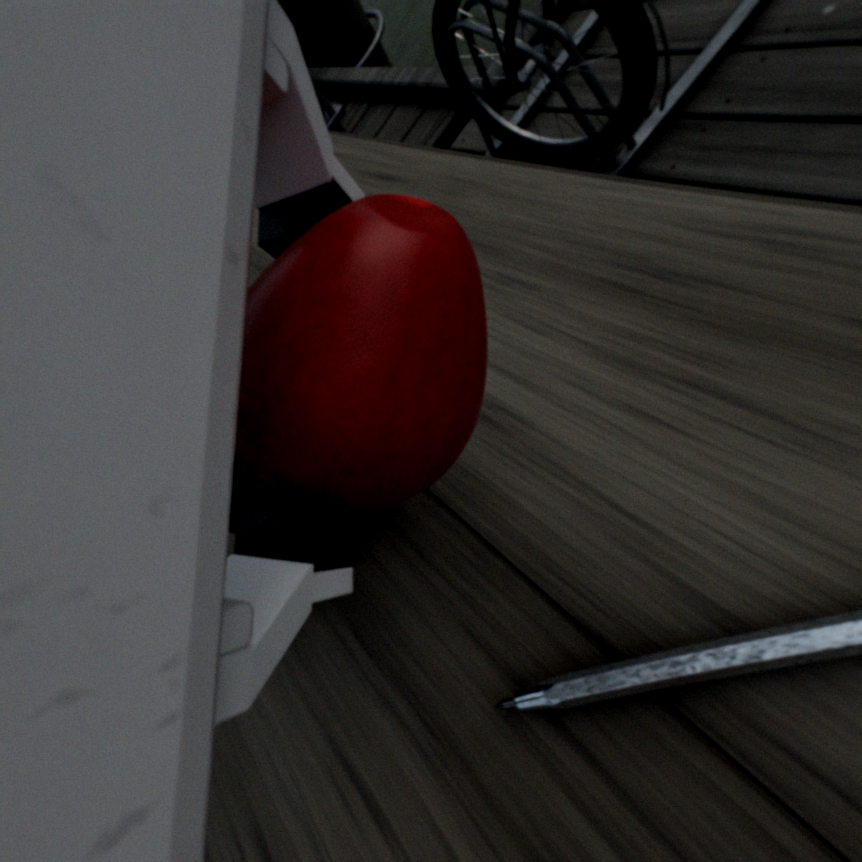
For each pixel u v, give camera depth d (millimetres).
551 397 154
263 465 84
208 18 51
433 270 71
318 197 94
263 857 161
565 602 133
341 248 72
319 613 179
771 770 102
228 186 53
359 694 159
